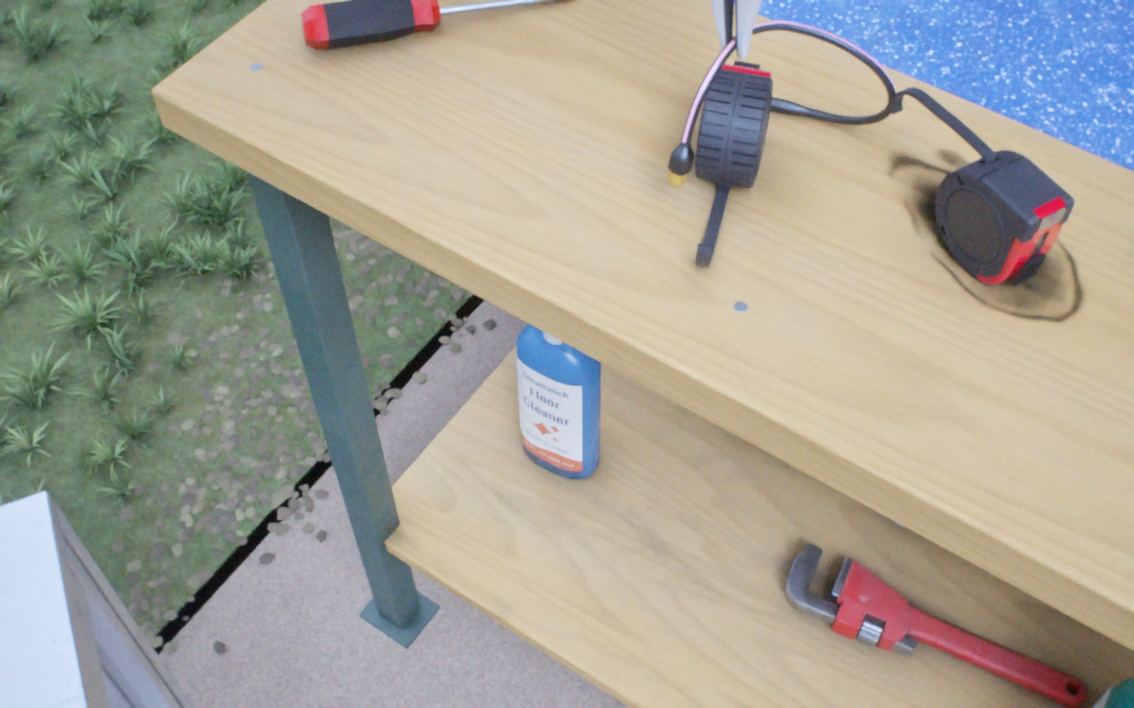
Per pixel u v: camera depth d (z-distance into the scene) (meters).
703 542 1.383
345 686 1.512
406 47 0.883
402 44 0.885
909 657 1.296
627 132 0.826
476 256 0.760
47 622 0.637
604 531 1.393
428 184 0.798
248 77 0.865
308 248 0.997
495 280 0.759
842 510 1.407
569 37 0.888
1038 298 0.737
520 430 1.477
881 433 0.679
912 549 1.375
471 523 1.400
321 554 1.623
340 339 1.105
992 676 1.282
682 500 1.417
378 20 0.866
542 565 1.367
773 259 0.757
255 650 1.540
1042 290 0.741
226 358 1.817
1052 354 0.711
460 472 1.441
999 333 0.721
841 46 0.743
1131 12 0.907
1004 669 1.266
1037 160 0.810
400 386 1.789
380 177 0.802
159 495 1.673
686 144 0.737
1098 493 0.654
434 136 0.825
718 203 0.782
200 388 1.782
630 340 0.720
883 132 0.826
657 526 1.396
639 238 0.768
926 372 0.704
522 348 1.288
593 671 1.291
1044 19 0.901
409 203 0.788
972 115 0.837
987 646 1.280
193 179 2.006
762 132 0.748
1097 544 0.635
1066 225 0.774
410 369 1.808
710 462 1.448
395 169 0.806
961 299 0.737
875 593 1.308
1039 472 0.662
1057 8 0.909
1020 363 0.707
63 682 0.617
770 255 0.759
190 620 1.565
